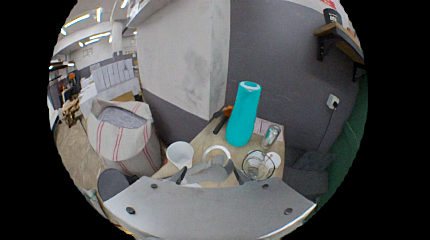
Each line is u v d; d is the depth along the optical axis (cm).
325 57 23.4
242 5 40.3
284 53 39.6
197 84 52.1
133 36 602.6
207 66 44.8
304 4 17.8
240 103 35.1
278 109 51.8
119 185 24.8
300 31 28.7
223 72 58.2
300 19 25.2
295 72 39.2
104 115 57.5
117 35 226.2
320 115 33.4
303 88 38.6
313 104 36.1
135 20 54.3
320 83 30.3
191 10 37.2
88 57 302.1
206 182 26.0
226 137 44.3
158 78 73.2
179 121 77.4
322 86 29.6
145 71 84.6
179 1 37.8
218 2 34.1
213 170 10.2
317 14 15.1
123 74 102.5
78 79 239.1
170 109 78.7
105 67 74.7
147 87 93.5
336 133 22.2
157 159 85.6
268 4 32.0
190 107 62.3
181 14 40.9
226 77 64.4
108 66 78.5
